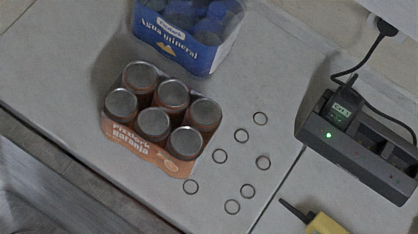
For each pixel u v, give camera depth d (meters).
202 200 1.266
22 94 1.289
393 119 1.408
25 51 1.328
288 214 1.285
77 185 1.235
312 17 1.404
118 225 1.261
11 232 1.456
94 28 1.377
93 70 1.337
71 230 1.463
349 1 1.308
